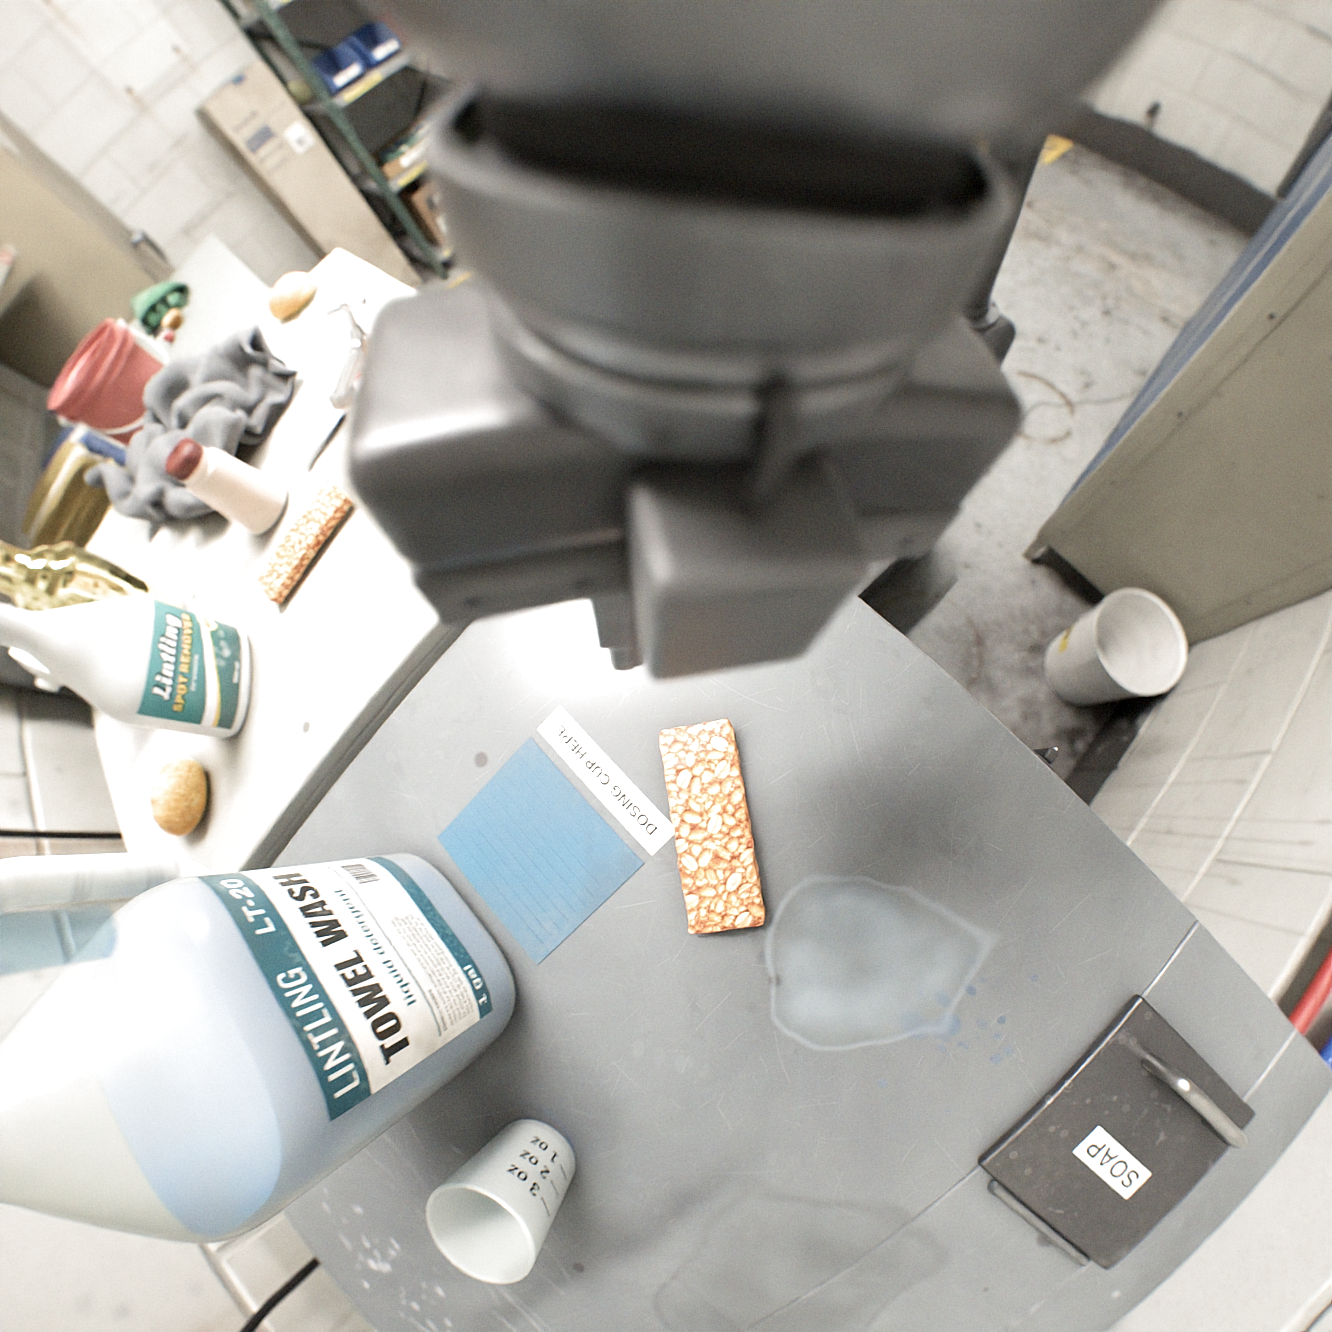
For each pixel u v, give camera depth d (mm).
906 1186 223
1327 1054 205
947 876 263
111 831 475
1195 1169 179
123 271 846
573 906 297
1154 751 814
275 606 403
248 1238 278
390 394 61
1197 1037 207
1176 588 859
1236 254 1289
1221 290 708
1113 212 1431
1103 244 1404
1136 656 1020
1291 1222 161
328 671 373
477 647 349
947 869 264
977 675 1196
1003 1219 205
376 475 59
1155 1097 198
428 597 88
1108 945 234
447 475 61
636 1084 267
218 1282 228
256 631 402
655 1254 236
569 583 95
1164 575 865
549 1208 211
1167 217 1383
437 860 321
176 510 411
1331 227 276
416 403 60
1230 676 720
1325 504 489
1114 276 1365
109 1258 182
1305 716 487
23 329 732
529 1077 278
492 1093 279
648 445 62
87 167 900
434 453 59
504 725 332
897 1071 243
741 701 307
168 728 319
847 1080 247
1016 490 1274
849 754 289
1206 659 831
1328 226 278
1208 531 708
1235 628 788
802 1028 259
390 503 62
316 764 358
